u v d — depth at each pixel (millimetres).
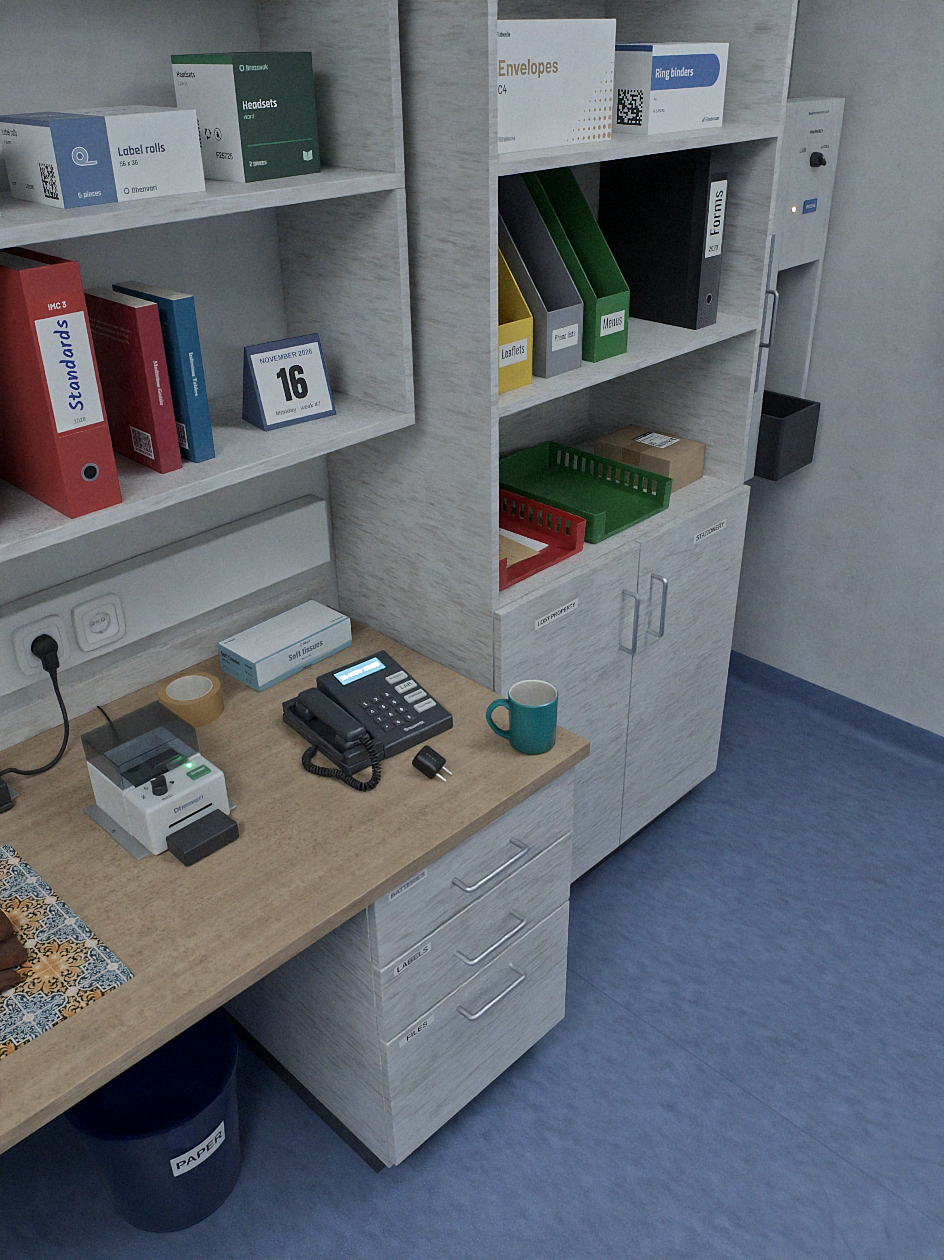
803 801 2780
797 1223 1805
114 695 1870
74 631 1736
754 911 2443
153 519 1829
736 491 2322
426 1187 1873
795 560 2976
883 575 2800
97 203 1336
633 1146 1936
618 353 1950
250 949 1368
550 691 1727
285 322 1883
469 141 1521
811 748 2980
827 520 2859
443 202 1599
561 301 1862
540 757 1715
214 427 1698
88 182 1319
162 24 1549
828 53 2412
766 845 2636
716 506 2268
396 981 1606
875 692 2948
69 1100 1195
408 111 1582
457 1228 1808
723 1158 1912
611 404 2519
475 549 1841
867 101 2392
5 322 1315
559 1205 1841
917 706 2870
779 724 3082
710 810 2755
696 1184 1870
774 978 2271
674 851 2622
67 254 1568
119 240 1617
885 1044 2119
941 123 2300
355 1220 1822
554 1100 2023
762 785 2841
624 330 1940
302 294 1821
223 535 1892
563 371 1856
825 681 3052
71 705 1814
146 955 1361
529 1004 1942
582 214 1921
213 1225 1816
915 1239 1775
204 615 1977
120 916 1421
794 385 2715
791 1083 2046
